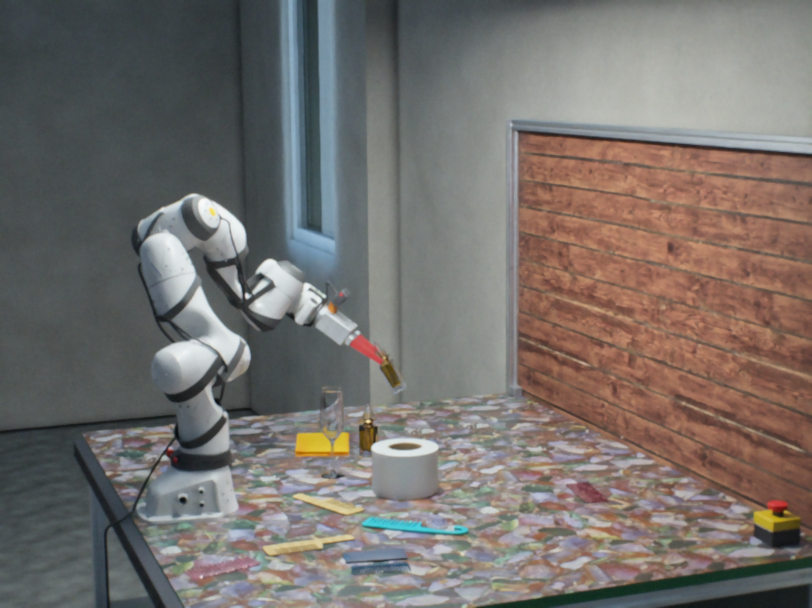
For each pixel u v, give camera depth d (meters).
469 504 3.192
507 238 4.217
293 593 2.654
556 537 2.960
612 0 3.693
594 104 3.821
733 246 3.152
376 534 2.990
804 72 2.955
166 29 6.799
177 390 3.029
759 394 3.095
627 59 3.640
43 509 5.599
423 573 2.754
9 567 4.941
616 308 3.675
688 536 2.960
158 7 6.770
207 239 3.195
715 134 3.137
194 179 6.953
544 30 4.075
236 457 3.601
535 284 4.124
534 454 3.605
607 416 3.760
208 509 3.109
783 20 3.011
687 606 3.536
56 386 6.865
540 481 3.366
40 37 6.601
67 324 6.840
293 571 2.772
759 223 3.053
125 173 6.831
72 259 6.803
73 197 6.761
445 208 4.876
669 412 3.458
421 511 3.144
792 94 2.998
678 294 3.384
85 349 6.888
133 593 4.681
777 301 3.010
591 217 3.772
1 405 6.786
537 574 2.743
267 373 6.849
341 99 5.493
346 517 3.106
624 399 3.667
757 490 3.126
